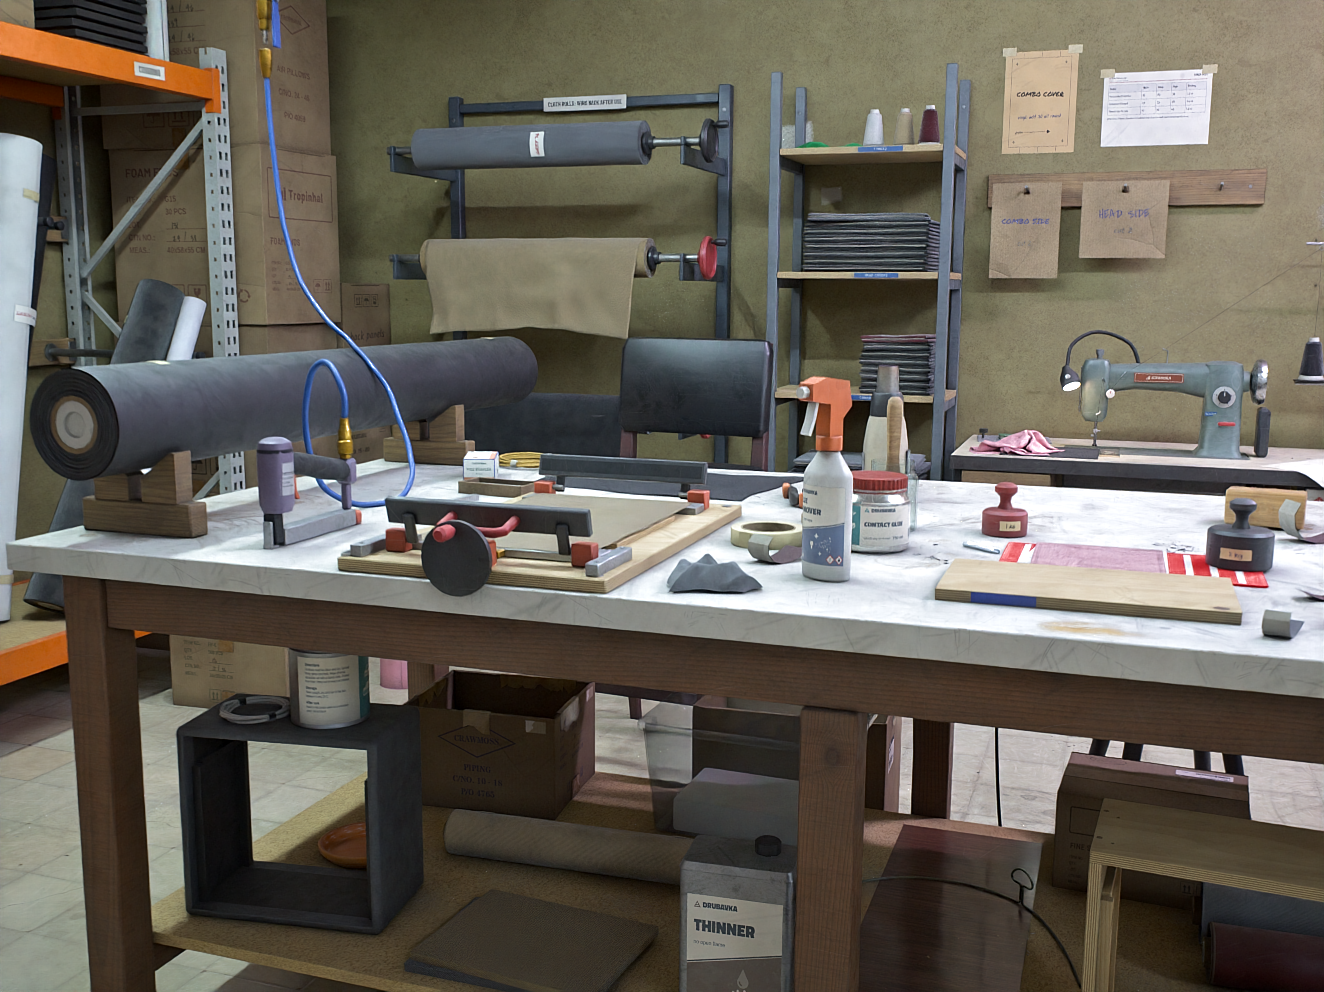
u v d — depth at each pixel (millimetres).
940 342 3812
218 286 3970
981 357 4120
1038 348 4059
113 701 1950
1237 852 1631
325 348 4402
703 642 1617
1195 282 3883
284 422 2171
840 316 4248
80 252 4200
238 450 2116
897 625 1471
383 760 2040
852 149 3814
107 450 1819
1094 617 1499
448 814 2538
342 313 4473
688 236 4378
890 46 4072
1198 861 1605
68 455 1843
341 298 4465
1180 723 1442
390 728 2076
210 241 3956
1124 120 3881
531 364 3049
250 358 2155
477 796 2550
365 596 1700
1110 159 3911
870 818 2533
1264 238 3805
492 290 4102
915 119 4080
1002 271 3995
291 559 1788
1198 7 3773
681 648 1628
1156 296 3924
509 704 2776
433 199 4670
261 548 1862
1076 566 1750
